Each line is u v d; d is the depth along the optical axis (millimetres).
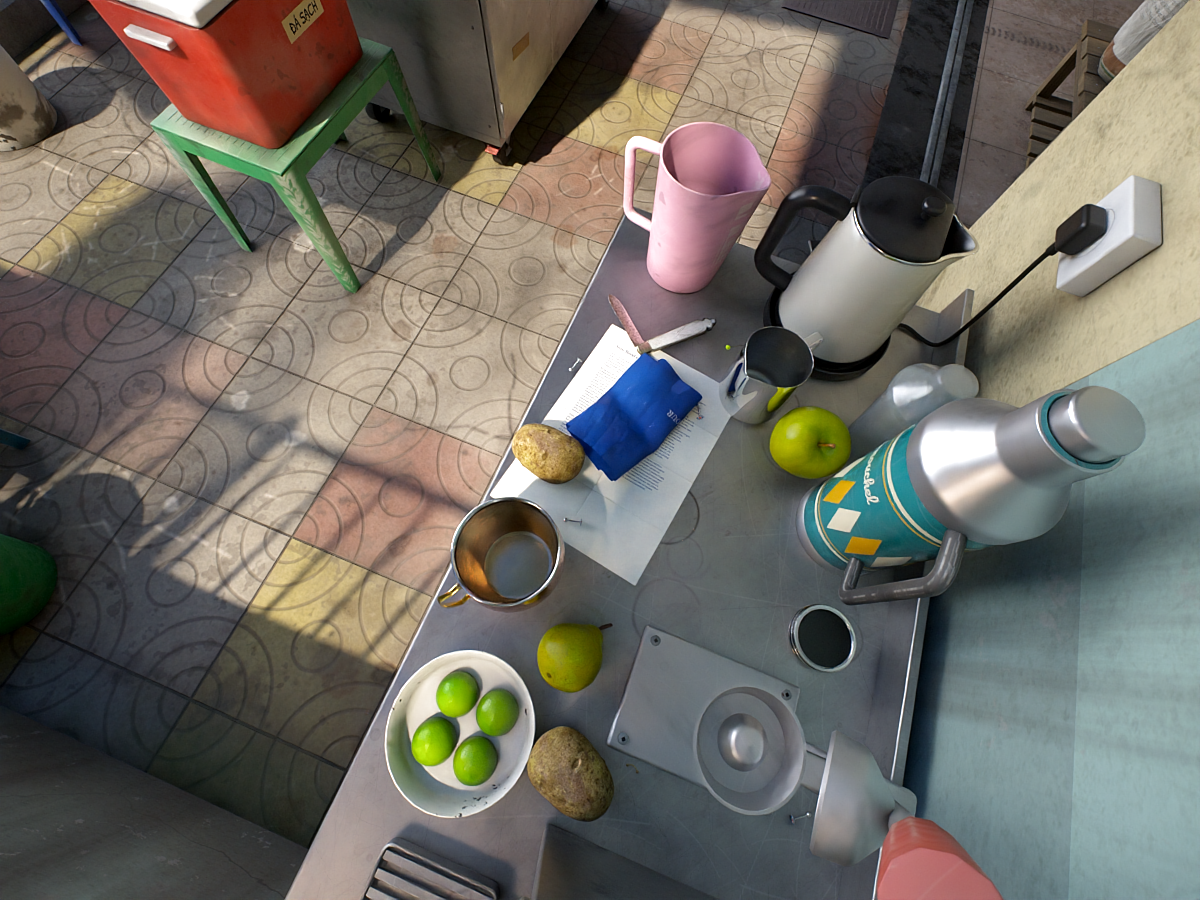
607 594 610
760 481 673
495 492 645
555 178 1810
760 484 671
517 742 546
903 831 155
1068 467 337
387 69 1397
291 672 1213
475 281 1636
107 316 1512
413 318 1574
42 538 1284
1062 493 378
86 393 1424
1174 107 535
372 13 1413
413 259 1651
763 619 611
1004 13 2328
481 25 1330
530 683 571
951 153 1981
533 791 536
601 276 773
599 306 754
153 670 1197
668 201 628
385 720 550
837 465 607
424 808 500
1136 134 576
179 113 1255
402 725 541
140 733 1152
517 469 657
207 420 1419
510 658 579
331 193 1725
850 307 620
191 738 1154
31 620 1218
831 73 2105
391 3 1367
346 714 1190
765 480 674
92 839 880
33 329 1482
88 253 1583
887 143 1978
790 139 1954
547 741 510
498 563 614
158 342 1492
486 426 1464
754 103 2012
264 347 1508
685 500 657
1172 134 524
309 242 1649
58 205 1639
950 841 144
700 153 671
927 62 2168
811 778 393
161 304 1537
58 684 1175
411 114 1543
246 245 1593
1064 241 541
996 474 378
